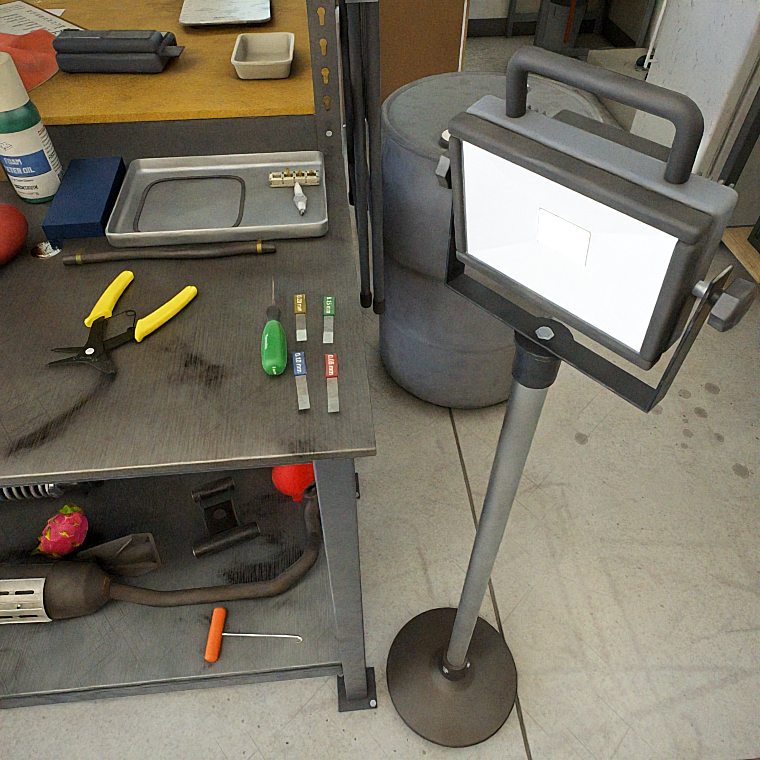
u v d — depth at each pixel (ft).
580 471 5.011
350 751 3.637
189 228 2.489
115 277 2.282
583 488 4.898
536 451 5.150
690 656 4.007
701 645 4.056
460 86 4.485
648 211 1.120
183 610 3.562
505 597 4.282
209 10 3.761
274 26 3.732
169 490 4.125
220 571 3.727
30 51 3.322
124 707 3.802
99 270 2.311
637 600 4.266
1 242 2.244
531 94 4.383
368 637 4.094
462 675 3.728
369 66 3.021
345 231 2.490
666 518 4.710
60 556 3.675
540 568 4.430
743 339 6.095
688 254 1.113
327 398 1.866
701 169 6.408
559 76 1.176
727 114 5.979
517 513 4.742
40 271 2.308
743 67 5.649
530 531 4.635
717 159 6.356
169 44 3.280
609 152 1.223
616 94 1.109
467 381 5.075
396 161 4.100
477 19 11.904
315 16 2.642
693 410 5.459
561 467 5.038
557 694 3.850
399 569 4.426
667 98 1.052
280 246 2.418
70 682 3.292
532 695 3.847
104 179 2.645
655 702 3.818
